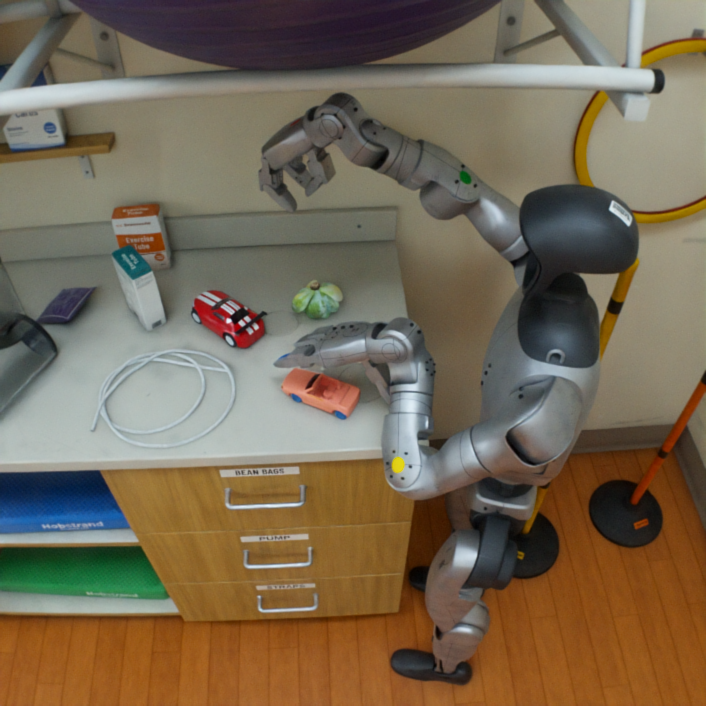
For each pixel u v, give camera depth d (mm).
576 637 1670
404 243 1422
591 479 1994
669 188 1341
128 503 1160
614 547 1841
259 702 1569
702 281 1550
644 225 1414
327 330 1021
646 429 2008
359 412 1093
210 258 1354
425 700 1573
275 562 1365
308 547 1321
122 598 1626
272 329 1218
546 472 936
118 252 1159
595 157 1279
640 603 1725
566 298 791
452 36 1085
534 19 1065
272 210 1338
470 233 1411
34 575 1598
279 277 1313
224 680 1605
